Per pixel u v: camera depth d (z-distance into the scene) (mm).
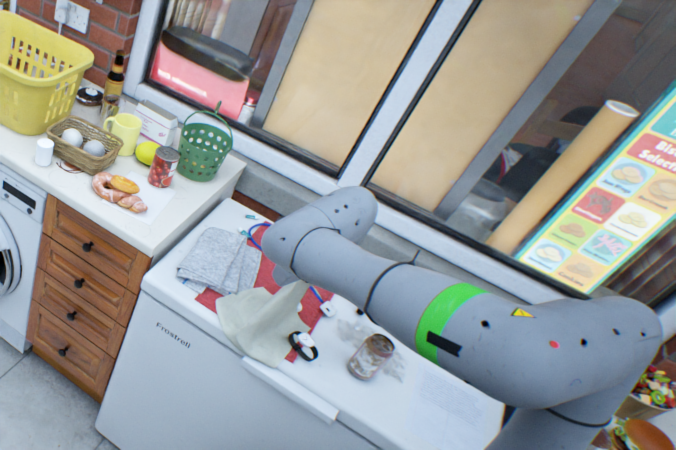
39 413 2128
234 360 1480
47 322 2045
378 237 1759
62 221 1731
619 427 1287
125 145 1805
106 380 1978
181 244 1656
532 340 688
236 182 1959
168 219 1634
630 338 733
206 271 1537
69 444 2058
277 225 1094
